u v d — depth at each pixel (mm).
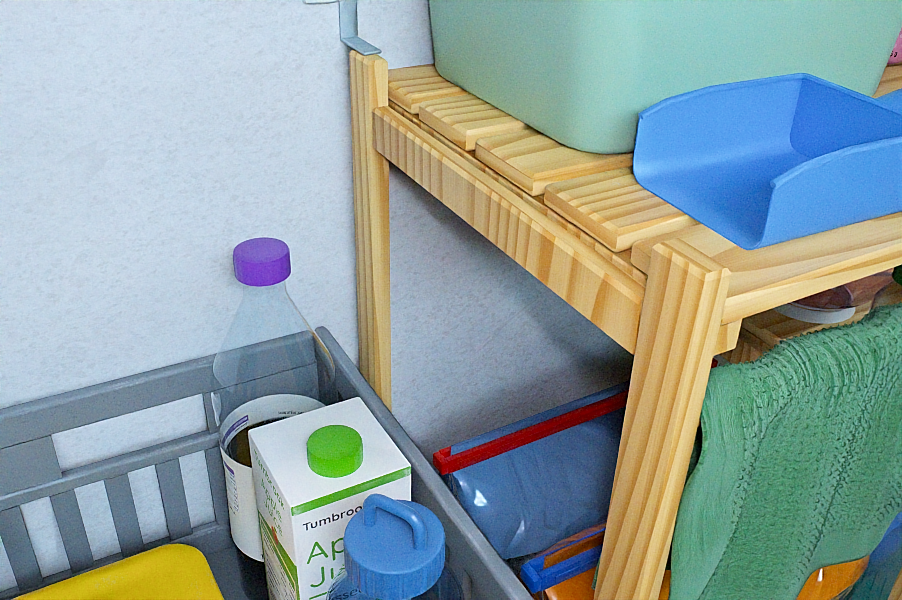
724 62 444
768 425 375
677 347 334
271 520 514
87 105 501
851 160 354
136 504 651
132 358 592
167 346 601
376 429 517
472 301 722
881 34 498
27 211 512
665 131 413
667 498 370
